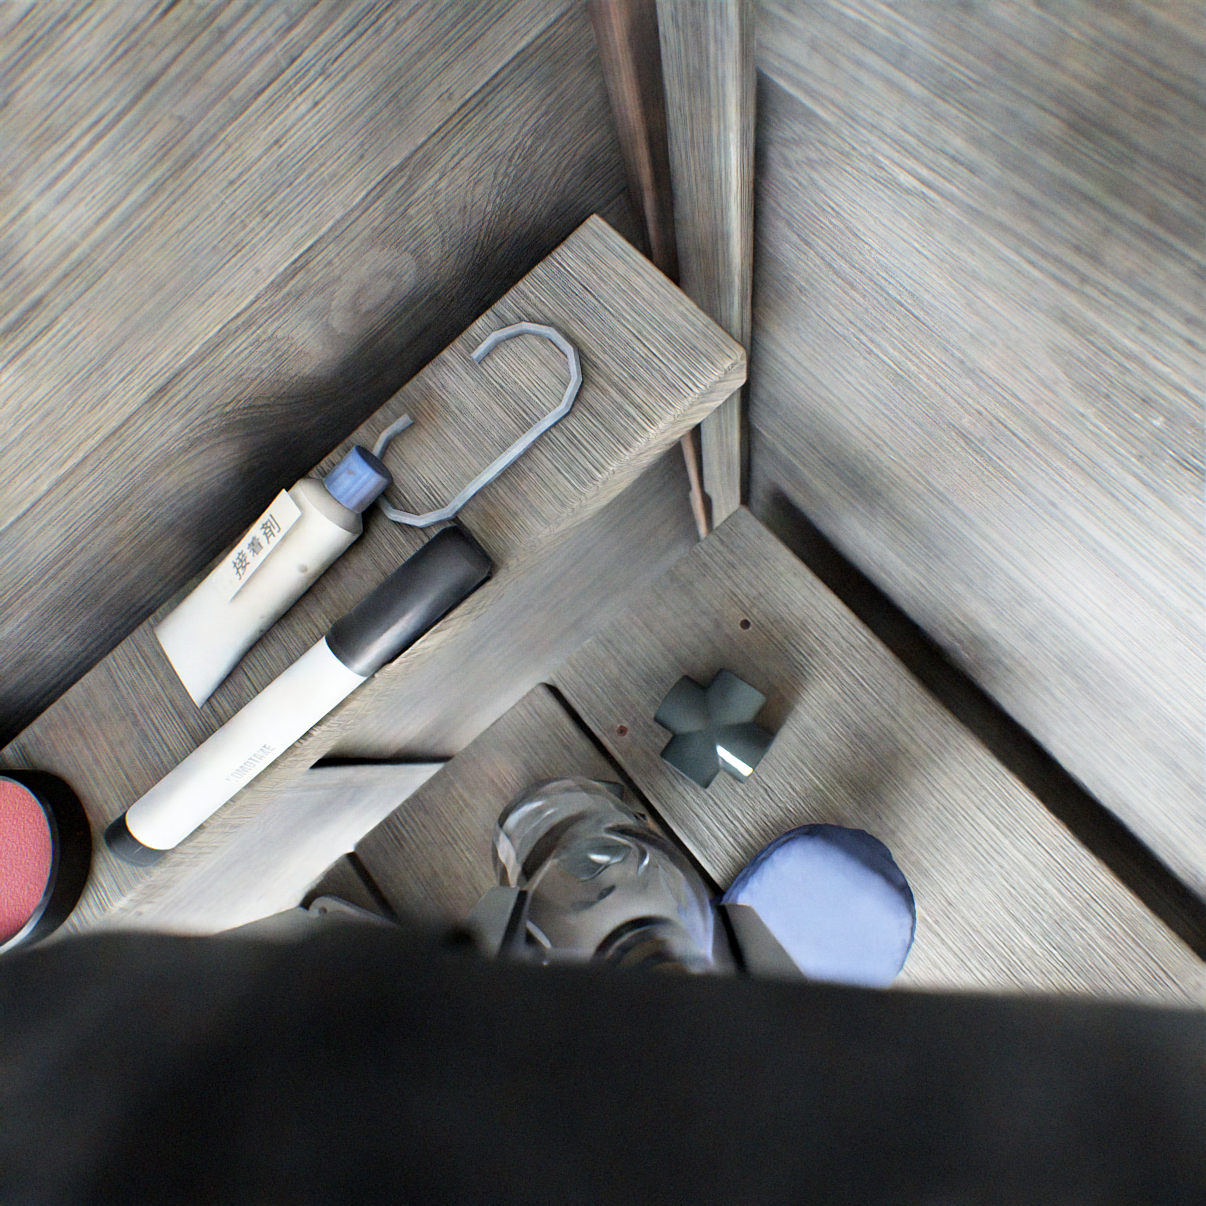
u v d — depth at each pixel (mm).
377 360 216
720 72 153
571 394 199
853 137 143
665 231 243
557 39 177
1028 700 296
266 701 187
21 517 181
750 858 321
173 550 221
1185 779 225
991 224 131
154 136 134
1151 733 222
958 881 302
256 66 136
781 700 330
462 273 212
